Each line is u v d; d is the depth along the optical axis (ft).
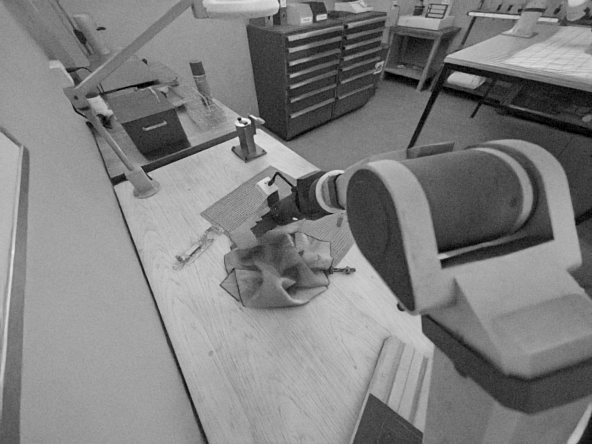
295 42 5.951
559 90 3.742
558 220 0.330
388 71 11.683
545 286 0.297
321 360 1.295
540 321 0.265
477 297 0.289
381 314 1.455
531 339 0.251
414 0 10.544
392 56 12.008
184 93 4.213
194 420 1.162
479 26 9.404
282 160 2.652
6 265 0.614
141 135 2.686
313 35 6.044
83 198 1.551
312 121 8.228
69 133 2.195
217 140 3.101
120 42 5.198
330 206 0.866
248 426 1.117
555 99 8.784
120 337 0.999
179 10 1.673
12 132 1.191
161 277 1.678
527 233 0.362
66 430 0.563
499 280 0.300
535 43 5.170
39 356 0.611
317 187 0.910
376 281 1.607
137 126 2.604
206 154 2.787
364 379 1.230
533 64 4.155
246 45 6.989
